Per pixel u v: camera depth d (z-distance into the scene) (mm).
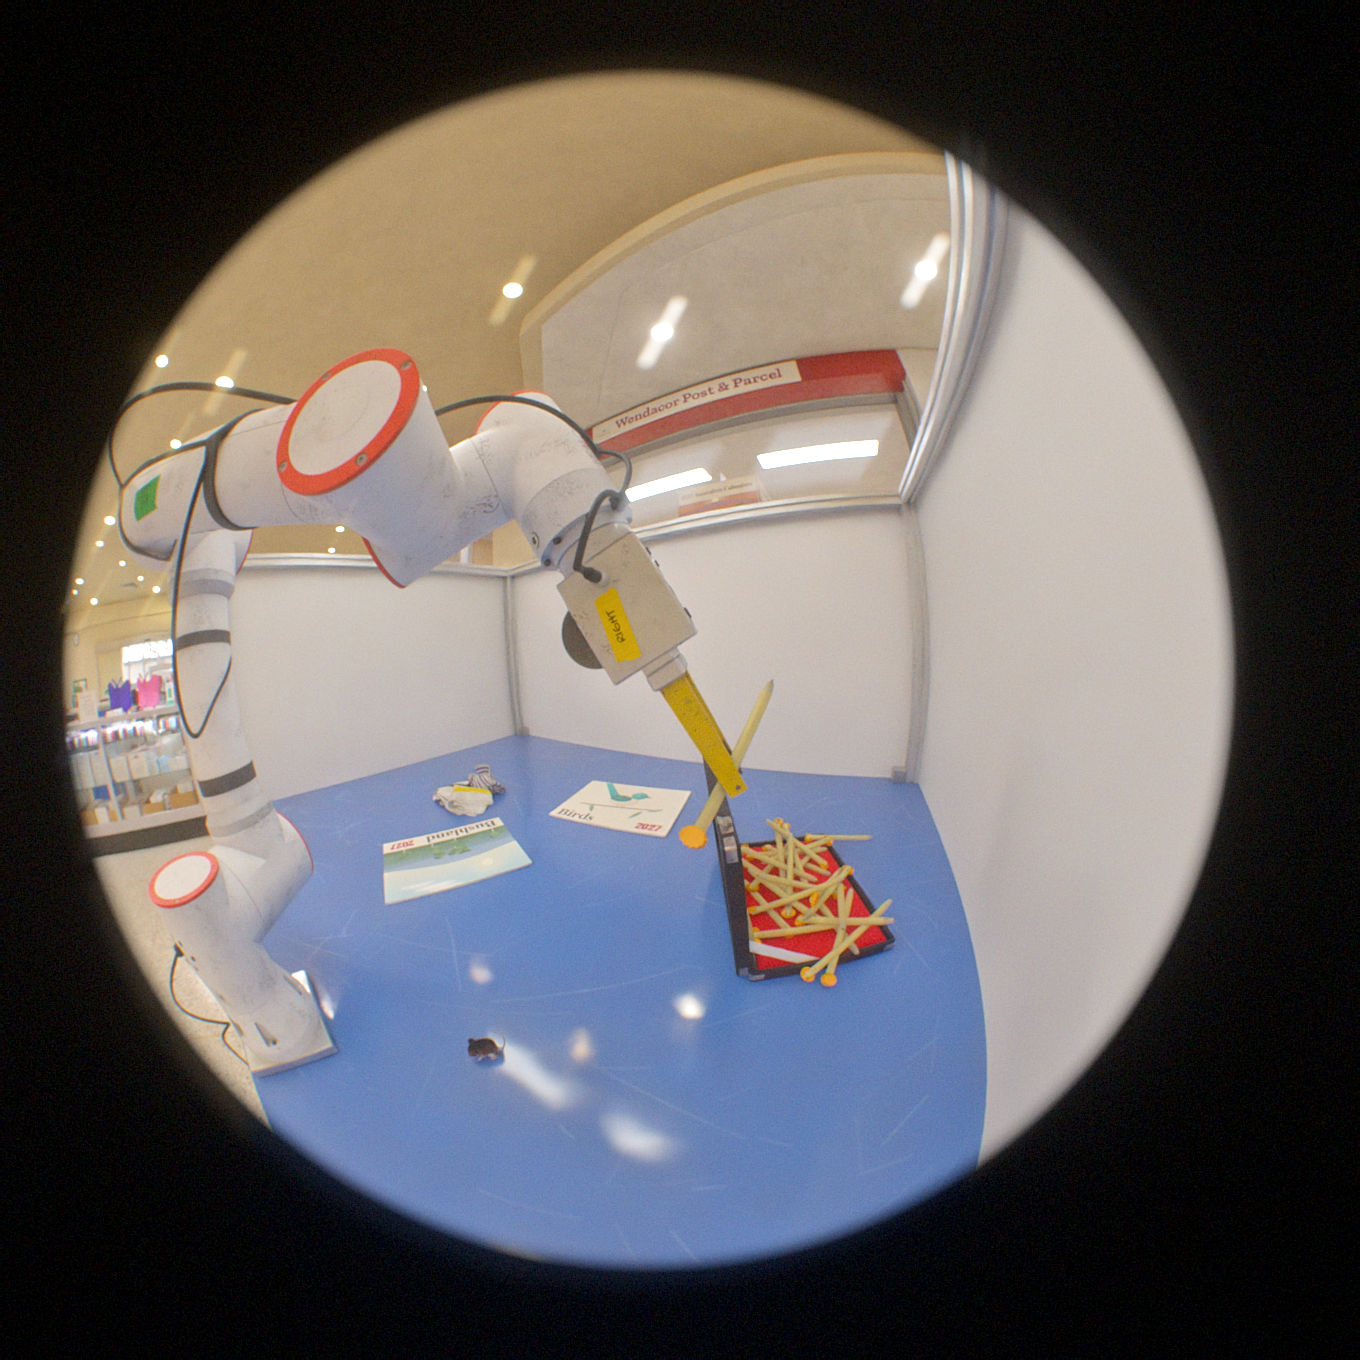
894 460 2380
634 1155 80
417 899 415
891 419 1771
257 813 185
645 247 663
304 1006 104
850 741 847
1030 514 182
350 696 894
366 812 679
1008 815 237
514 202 465
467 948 337
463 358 1656
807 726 911
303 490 77
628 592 210
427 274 765
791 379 1380
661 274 815
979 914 228
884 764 795
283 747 653
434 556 214
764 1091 140
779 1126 94
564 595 217
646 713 1193
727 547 982
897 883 396
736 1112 121
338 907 326
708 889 491
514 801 846
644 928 411
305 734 733
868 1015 193
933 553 575
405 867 488
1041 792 175
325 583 792
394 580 203
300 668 726
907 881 392
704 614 1045
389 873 457
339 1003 157
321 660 797
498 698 1484
